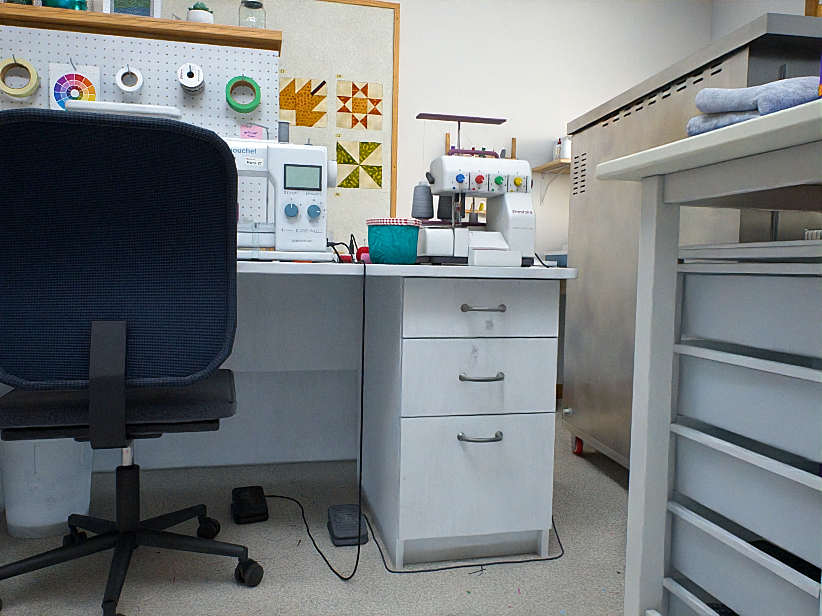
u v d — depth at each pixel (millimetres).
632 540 1097
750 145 792
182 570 1572
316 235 1592
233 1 3220
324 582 1527
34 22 1955
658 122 1966
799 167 778
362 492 2103
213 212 1303
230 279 1341
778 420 921
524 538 1702
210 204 1296
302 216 1582
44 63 1946
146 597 1442
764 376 945
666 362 1061
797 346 890
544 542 1683
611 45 3719
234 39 2069
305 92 3324
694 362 1096
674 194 1011
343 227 3413
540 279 1701
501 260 1589
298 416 2210
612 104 2229
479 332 1586
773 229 1604
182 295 1308
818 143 752
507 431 1620
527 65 3613
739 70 1596
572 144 2613
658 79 1935
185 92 2034
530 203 1702
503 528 1634
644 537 1072
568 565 1641
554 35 3638
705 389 1070
